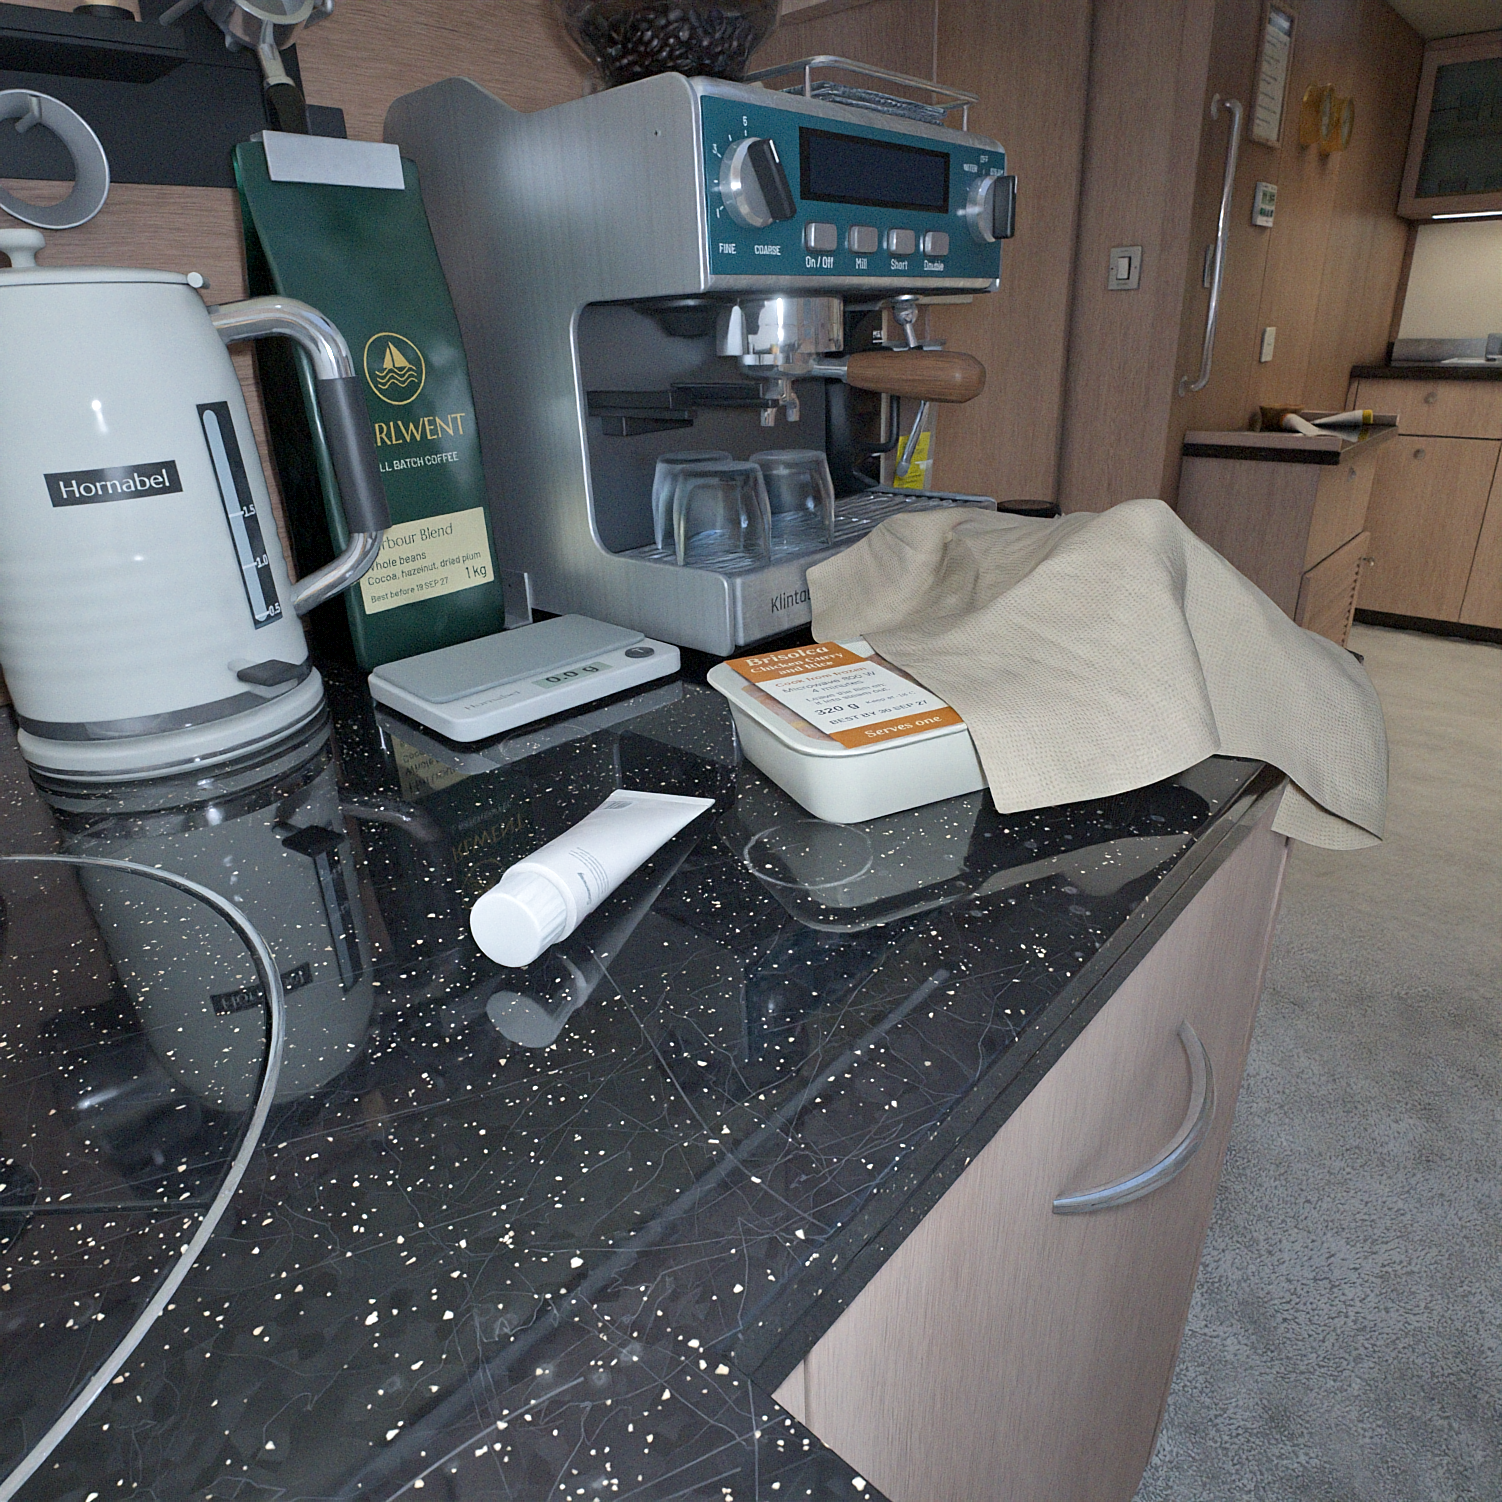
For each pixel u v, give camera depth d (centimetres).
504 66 77.4
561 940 35.3
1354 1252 119.4
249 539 52.1
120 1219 24.9
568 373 63.3
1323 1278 116.6
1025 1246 41.7
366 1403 20.3
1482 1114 138.6
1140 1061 48.7
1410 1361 106.3
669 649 62.4
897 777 42.5
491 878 40.2
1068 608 48.1
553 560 71.1
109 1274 23.4
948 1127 27.6
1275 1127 139.0
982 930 35.4
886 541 68.7
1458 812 222.1
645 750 51.8
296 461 60.9
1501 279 329.7
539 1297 22.5
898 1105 27.6
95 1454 19.4
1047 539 55.4
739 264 54.8
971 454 243.6
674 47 54.2
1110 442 222.7
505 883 33.7
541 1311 22.1
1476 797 228.4
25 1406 20.4
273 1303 22.5
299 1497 18.6
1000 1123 31.1
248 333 51.3
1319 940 179.5
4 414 43.8
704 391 68.9
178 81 61.2
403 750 53.1
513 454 70.3
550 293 62.0
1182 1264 76.2
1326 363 300.1
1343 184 270.5
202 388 48.7
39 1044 31.5
